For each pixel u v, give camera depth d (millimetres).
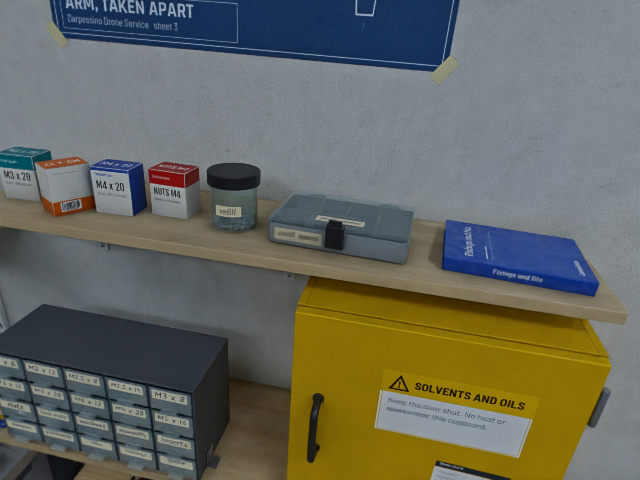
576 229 724
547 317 616
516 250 630
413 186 749
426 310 613
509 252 622
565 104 654
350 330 586
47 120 839
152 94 776
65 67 788
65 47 773
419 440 640
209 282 917
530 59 640
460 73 665
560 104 655
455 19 637
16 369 780
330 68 699
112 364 735
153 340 797
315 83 713
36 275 1006
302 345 612
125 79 775
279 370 976
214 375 774
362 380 616
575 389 554
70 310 861
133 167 684
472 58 654
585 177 689
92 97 801
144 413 730
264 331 940
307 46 692
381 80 691
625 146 661
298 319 596
